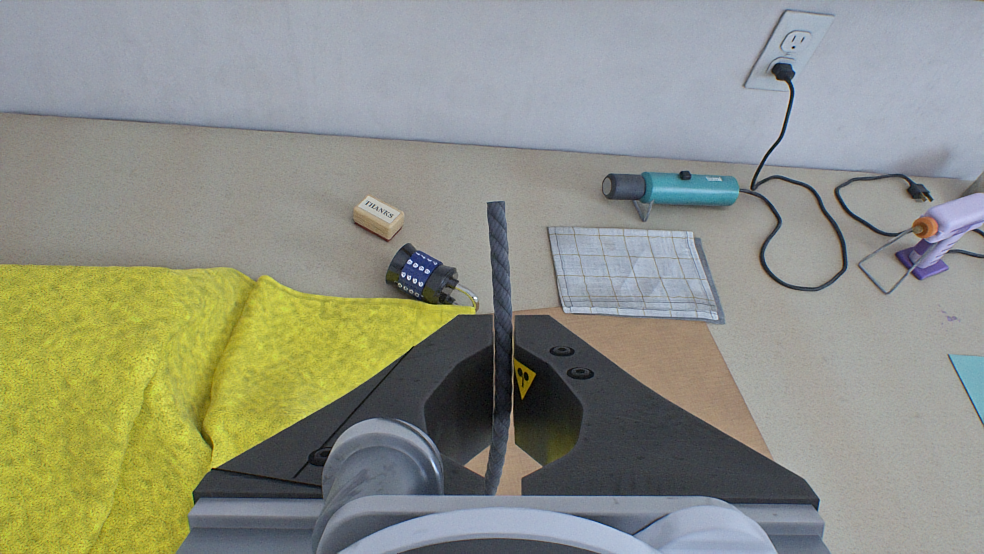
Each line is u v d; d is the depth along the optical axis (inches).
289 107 34.80
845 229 37.85
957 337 34.14
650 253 33.95
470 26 31.98
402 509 2.88
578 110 36.55
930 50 35.35
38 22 30.01
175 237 29.96
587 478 3.89
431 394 4.95
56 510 21.74
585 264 32.77
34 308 22.51
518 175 36.13
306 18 30.94
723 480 3.86
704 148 39.61
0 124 32.31
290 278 29.63
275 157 33.98
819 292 34.48
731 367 30.63
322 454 4.10
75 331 22.17
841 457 28.67
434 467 3.49
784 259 35.54
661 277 33.06
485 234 33.13
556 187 36.05
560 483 3.84
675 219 36.05
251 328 26.70
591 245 33.61
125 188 31.18
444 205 33.87
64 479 21.96
